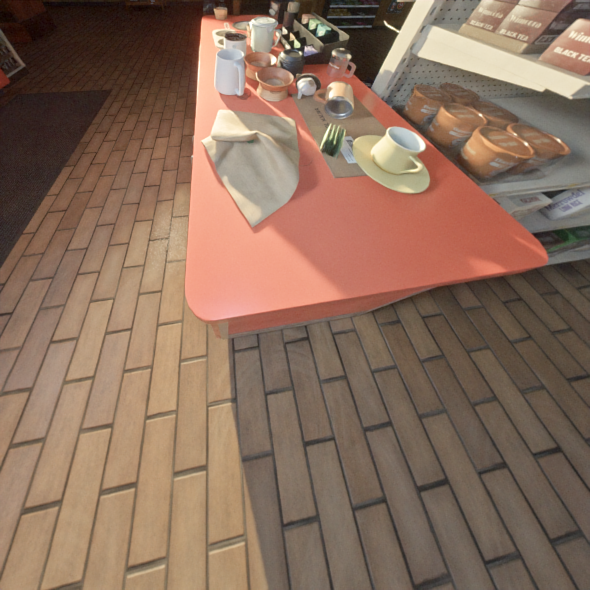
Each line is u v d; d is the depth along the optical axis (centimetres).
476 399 70.5
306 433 64.9
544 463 62.0
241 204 37.8
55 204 119.1
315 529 54.3
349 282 29.6
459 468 61.1
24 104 189.4
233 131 47.5
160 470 59.9
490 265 31.6
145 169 138.8
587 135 64.4
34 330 80.7
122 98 200.7
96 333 80.4
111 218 113.8
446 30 52.2
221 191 40.1
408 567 51.2
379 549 52.6
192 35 341.5
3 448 61.9
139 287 91.4
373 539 53.5
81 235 106.9
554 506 57.2
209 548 52.3
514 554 52.5
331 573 50.5
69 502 56.2
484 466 61.4
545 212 72.5
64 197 122.5
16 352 76.3
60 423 65.3
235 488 58.1
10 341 78.3
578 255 92.5
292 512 55.8
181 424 65.6
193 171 43.5
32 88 210.6
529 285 95.0
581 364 77.1
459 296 91.4
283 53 72.9
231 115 56.4
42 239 105.1
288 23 113.0
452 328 83.6
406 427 66.1
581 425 67.1
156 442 63.2
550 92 83.6
